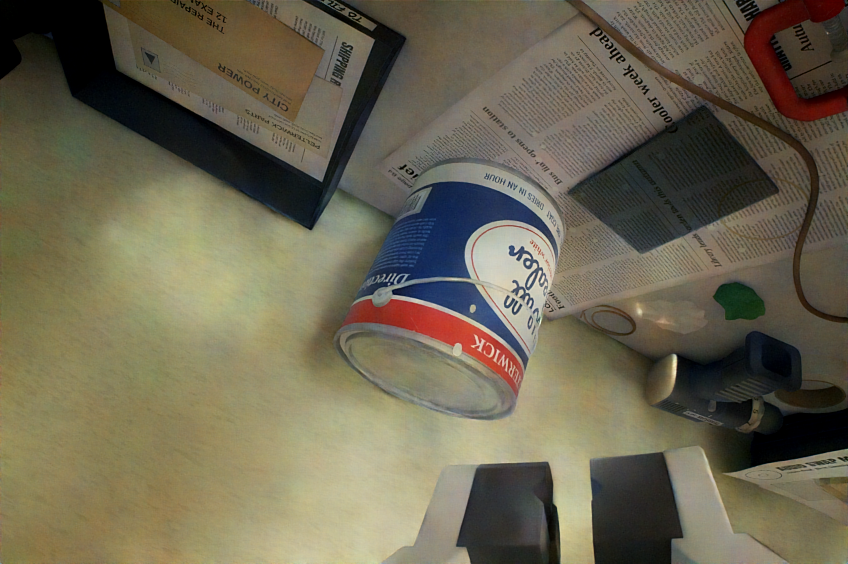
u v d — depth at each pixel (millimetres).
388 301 381
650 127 353
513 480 61
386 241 448
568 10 302
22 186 460
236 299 505
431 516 58
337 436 491
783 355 494
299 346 511
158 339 462
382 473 493
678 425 648
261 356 493
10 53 411
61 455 393
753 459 639
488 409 440
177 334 471
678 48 294
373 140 478
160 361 456
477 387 402
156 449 426
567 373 614
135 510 400
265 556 426
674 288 499
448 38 353
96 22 445
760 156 334
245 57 420
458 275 385
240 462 450
